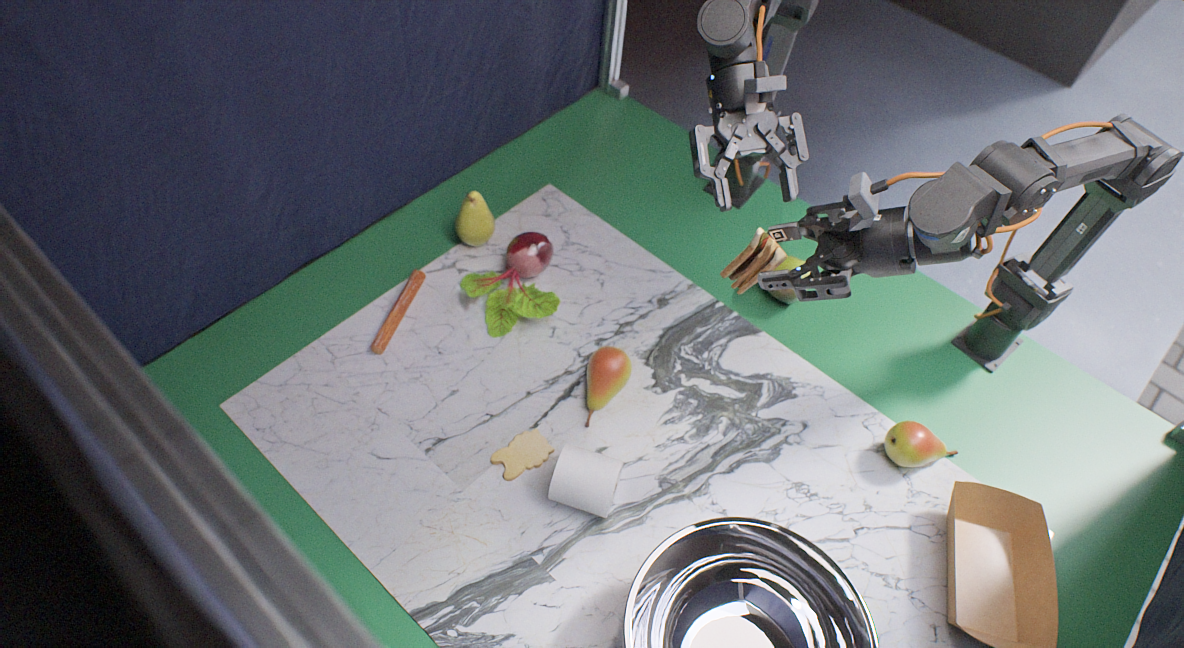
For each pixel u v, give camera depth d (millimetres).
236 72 987
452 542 1009
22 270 351
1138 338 2412
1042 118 3092
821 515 1061
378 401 1131
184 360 1158
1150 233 2713
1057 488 1109
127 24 849
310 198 1208
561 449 1101
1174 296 2532
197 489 298
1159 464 1143
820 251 866
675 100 3017
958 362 1238
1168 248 2671
